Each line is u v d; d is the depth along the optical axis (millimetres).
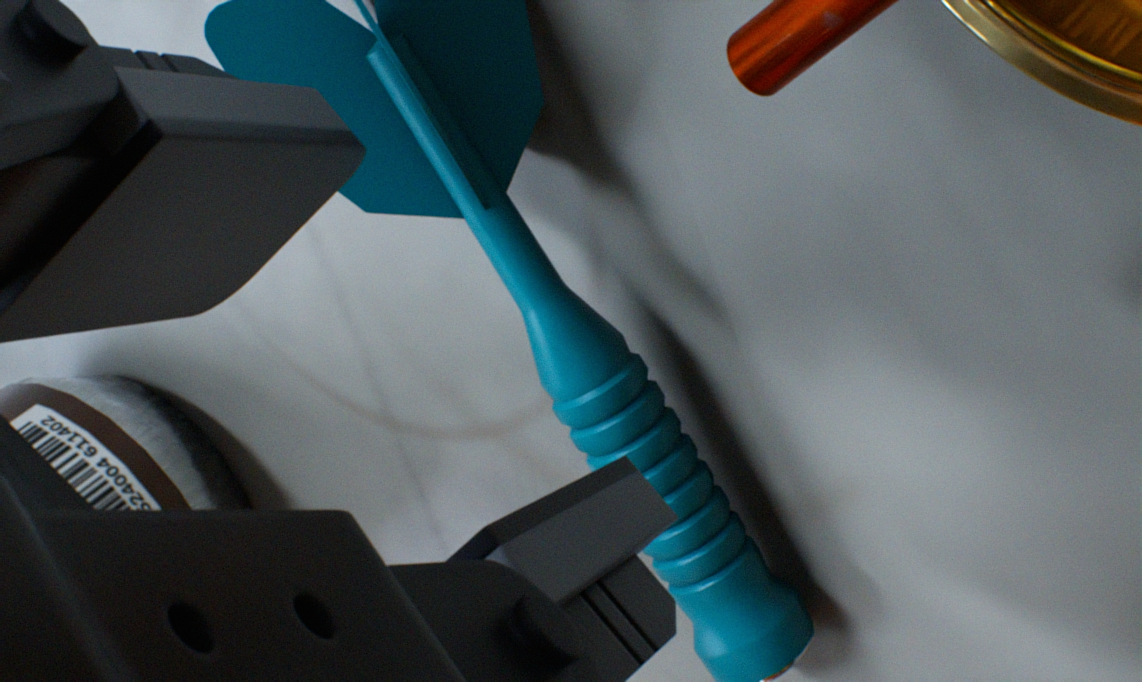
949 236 176
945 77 168
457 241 213
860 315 187
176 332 251
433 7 188
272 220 152
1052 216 169
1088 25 132
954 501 192
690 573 199
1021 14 129
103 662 61
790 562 209
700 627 204
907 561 199
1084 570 186
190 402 257
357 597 84
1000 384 181
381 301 225
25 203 118
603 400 193
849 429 195
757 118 182
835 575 206
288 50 186
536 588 113
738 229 190
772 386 198
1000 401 182
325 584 82
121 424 246
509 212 192
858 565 203
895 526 198
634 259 200
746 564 201
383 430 236
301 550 83
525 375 217
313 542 84
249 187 141
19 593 60
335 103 188
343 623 81
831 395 194
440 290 218
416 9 187
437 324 221
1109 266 168
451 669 86
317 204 157
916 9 166
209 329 246
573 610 128
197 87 132
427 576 103
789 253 188
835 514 201
